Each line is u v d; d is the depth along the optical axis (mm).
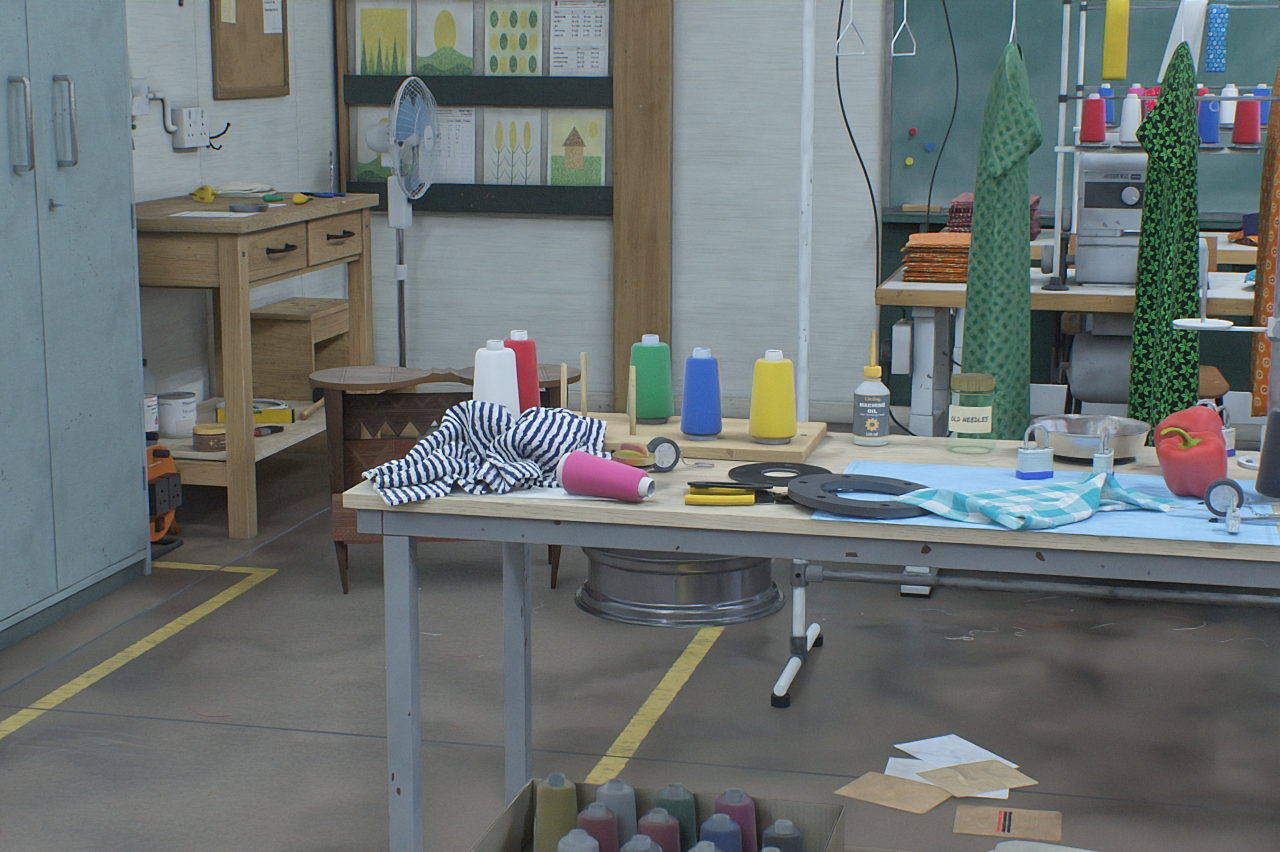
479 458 2489
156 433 5342
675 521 2324
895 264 7123
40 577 4686
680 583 4751
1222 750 3925
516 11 7276
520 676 2921
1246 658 4510
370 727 4047
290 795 3683
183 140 6229
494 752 3905
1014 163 3857
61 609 4809
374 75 7403
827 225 7172
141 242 5507
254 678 4359
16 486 4568
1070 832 3515
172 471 5461
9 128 4475
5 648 4576
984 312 4076
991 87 3987
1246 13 6703
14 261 4518
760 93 7145
